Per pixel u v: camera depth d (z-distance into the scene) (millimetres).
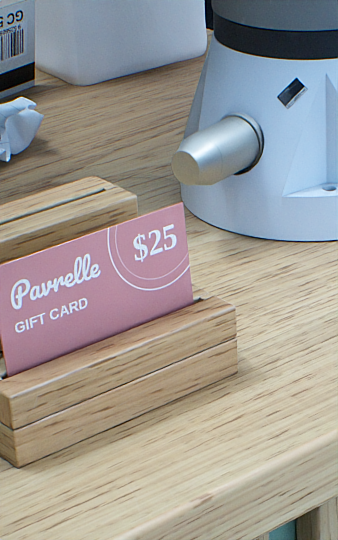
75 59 910
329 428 580
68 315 568
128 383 579
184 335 589
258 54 704
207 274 695
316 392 603
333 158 720
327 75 701
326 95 706
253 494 557
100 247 568
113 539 520
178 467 558
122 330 587
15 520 530
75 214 609
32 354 562
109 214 620
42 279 555
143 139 842
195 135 693
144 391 585
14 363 558
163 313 598
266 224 723
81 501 539
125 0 914
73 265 562
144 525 527
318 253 713
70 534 522
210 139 691
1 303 546
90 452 567
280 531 624
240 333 646
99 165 810
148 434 577
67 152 827
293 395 601
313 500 582
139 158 818
